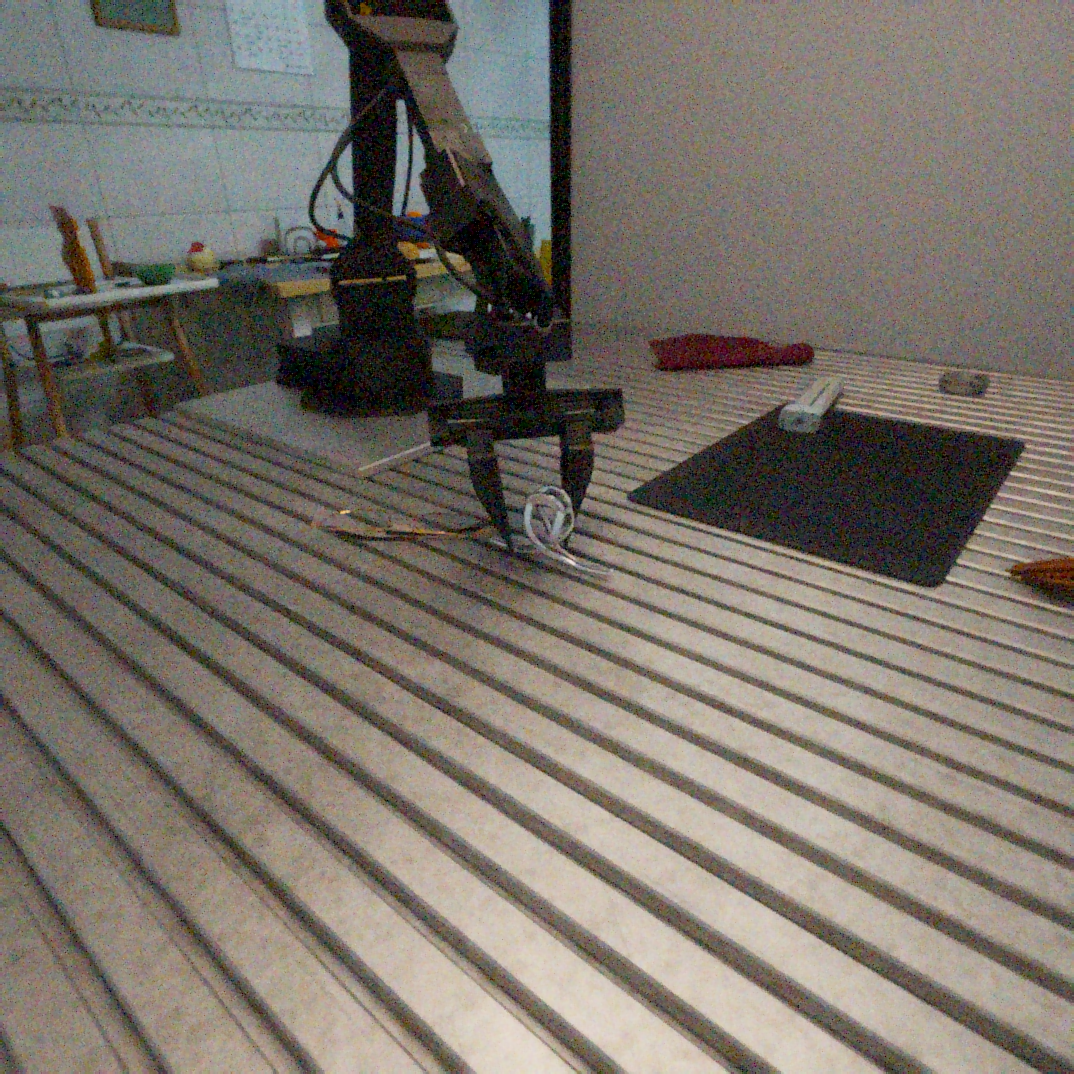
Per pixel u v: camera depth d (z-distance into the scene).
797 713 0.385
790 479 0.671
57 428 1.785
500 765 0.355
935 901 0.284
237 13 2.292
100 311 1.840
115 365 1.884
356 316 0.864
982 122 0.941
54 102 2.002
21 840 0.321
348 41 0.614
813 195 1.103
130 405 2.377
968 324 1.033
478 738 0.373
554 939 0.273
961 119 0.954
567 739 0.371
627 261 1.350
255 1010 0.264
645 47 1.186
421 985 0.259
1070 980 0.256
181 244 2.359
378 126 0.744
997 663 0.419
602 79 1.253
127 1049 0.253
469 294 2.374
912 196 1.021
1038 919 0.276
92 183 2.124
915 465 0.696
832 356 1.126
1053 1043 0.237
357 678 0.420
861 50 0.998
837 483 0.660
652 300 1.345
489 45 3.085
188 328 2.323
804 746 0.371
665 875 0.297
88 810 0.351
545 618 0.473
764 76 1.088
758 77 1.093
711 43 1.119
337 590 0.512
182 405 0.912
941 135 0.974
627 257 1.347
